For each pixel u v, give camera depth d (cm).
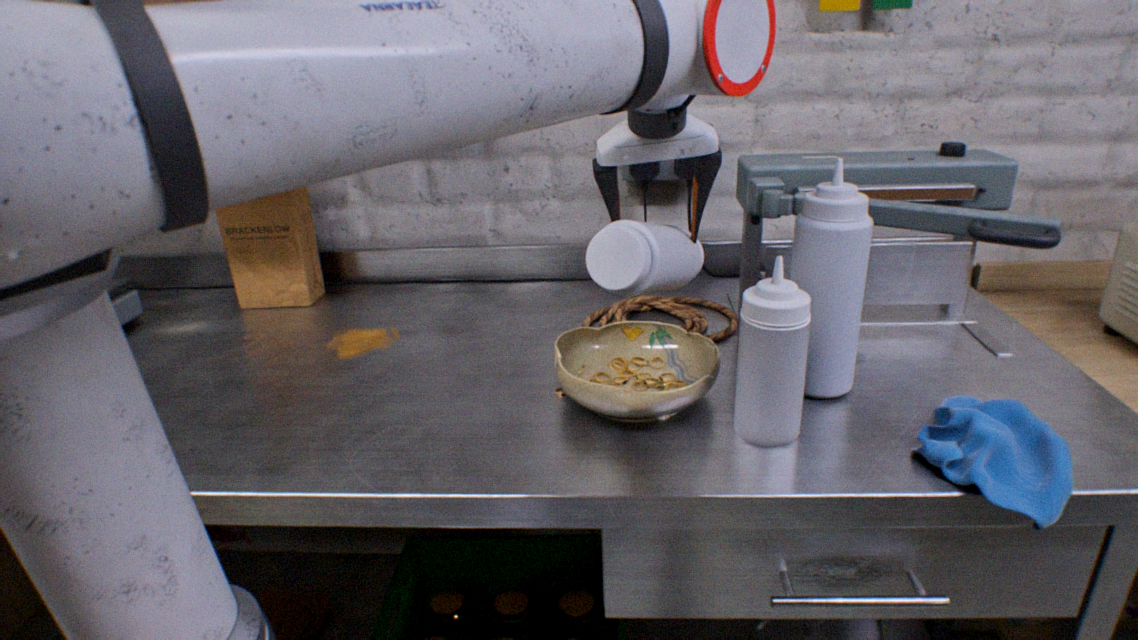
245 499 67.8
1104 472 65.0
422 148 31.1
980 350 90.1
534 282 121.4
